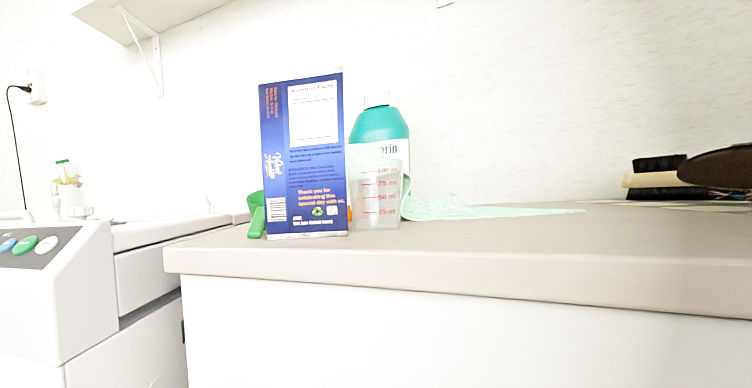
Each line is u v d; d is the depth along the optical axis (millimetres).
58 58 1205
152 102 1006
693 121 525
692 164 348
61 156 1248
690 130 527
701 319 191
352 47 721
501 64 612
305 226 333
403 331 255
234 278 323
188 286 353
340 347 278
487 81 621
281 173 333
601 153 566
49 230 373
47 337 299
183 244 357
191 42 919
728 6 507
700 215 321
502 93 613
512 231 294
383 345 262
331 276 264
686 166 350
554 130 587
